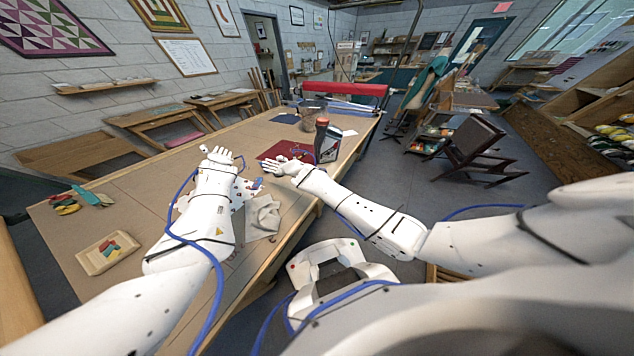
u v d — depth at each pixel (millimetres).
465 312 67
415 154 2265
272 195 706
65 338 91
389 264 1141
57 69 1293
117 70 1551
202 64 2113
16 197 1801
